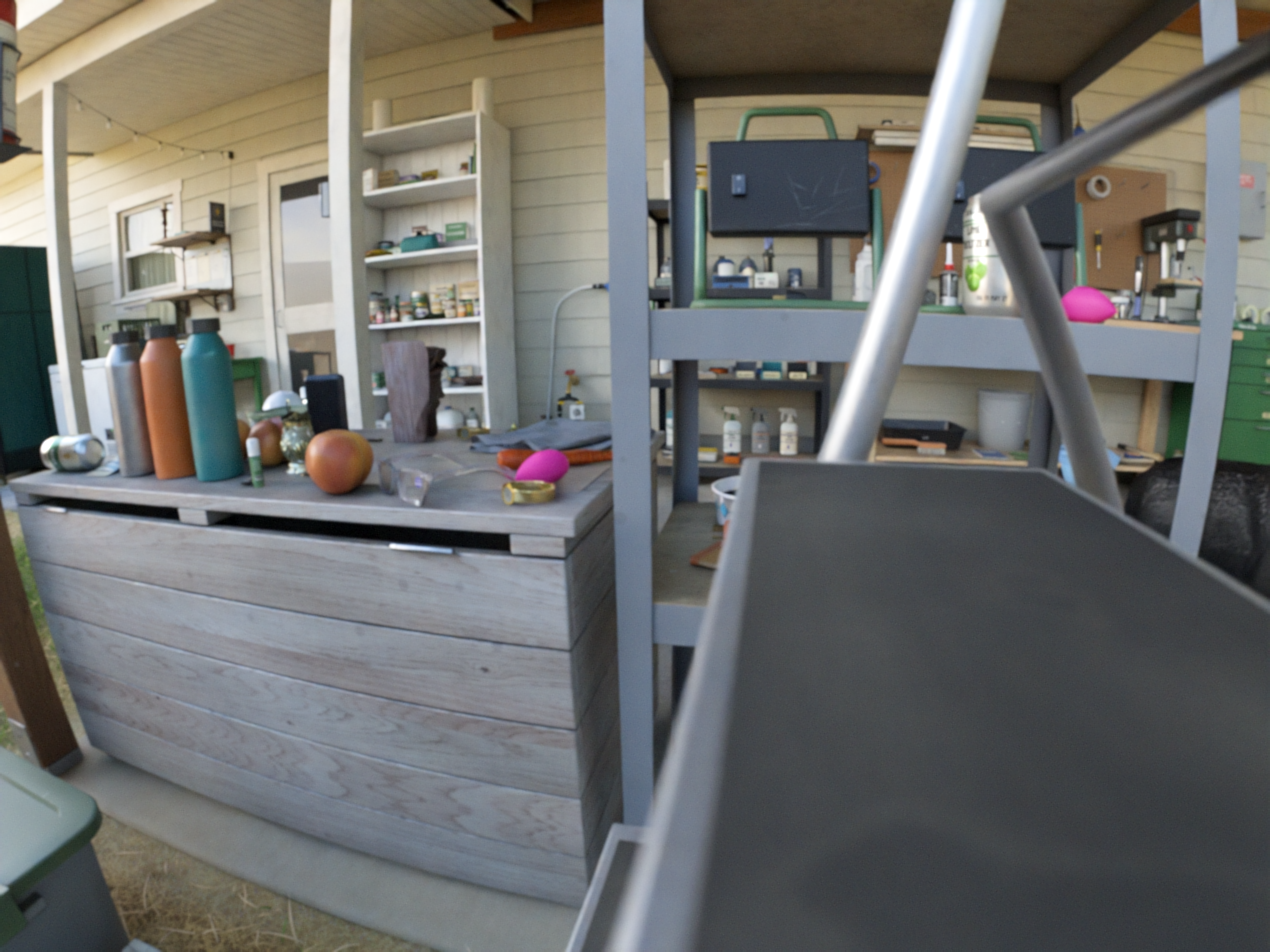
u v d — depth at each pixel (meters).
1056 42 0.622
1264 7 2.134
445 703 0.710
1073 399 0.235
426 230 3.320
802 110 0.688
